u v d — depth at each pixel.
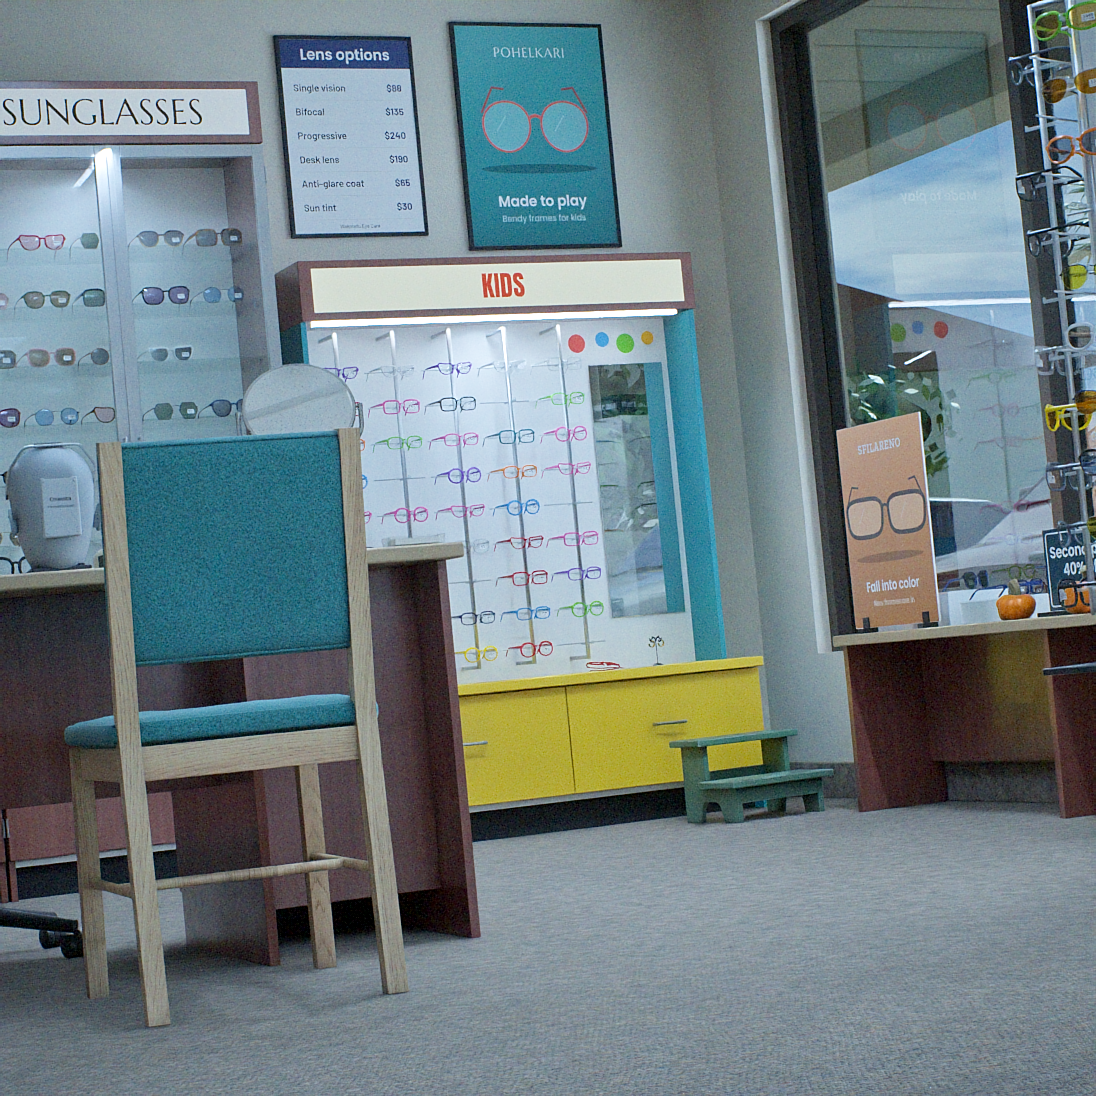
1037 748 6.796
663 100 8.278
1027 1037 3.108
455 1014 3.801
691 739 7.419
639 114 8.239
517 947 4.613
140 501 4.028
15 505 4.605
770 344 8.090
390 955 4.116
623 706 7.599
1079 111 4.421
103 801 6.877
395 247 7.862
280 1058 3.519
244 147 7.297
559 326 7.882
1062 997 3.402
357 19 7.869
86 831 4.431
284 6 7.775
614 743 7.578
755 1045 3.248
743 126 8.151
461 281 7.687
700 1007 3.634
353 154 7.816
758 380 8.177
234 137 7.286
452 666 4.864
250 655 4.112
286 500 4.105
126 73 7.558
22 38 7.439
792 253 8.024
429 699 4.952
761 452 8.191
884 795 7.208
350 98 7.826
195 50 7.650
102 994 4.426
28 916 5.191
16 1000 4.502
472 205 7.963
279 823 4.839
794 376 7.992
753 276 8.160
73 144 7.102
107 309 7.100
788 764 7.489
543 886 5.795
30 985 4.724
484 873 6.306
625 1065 3.188
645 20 8.274
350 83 7.829
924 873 5.263
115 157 7.141
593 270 7.868
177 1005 4.221
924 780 7.265
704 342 8.270
